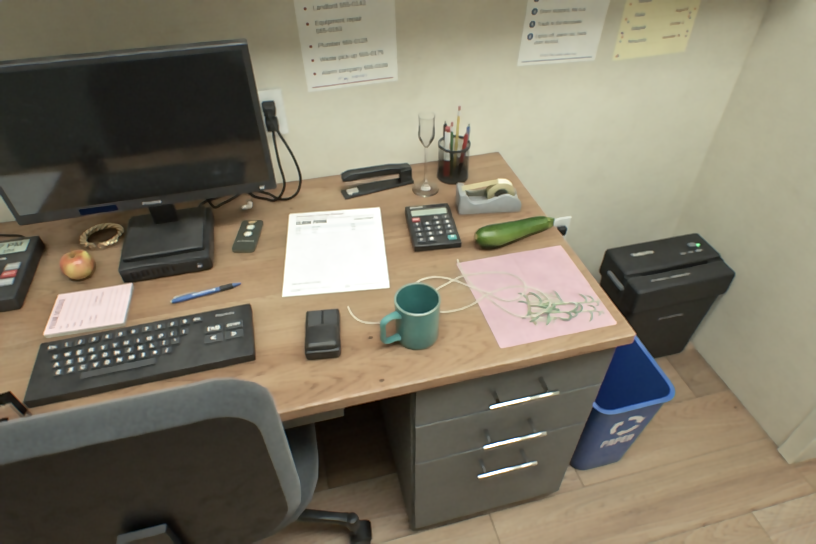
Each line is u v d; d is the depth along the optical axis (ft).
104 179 3.338
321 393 2.929
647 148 5.291
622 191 5.599
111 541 2.446
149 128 3.200
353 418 5.566
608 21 4.291
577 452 4.931
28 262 3.601
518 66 4.353
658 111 5.020
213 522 2.568
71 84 2.935
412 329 3.016
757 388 5.421
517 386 3.404
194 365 2.997
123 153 3.260
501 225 3.759
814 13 4.195
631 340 3.258
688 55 4.694
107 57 2.894
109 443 1.980
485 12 3.993
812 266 4.591
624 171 5.417
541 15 4.114
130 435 1.983
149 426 1.993
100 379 2.930
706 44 4.666
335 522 4.378
